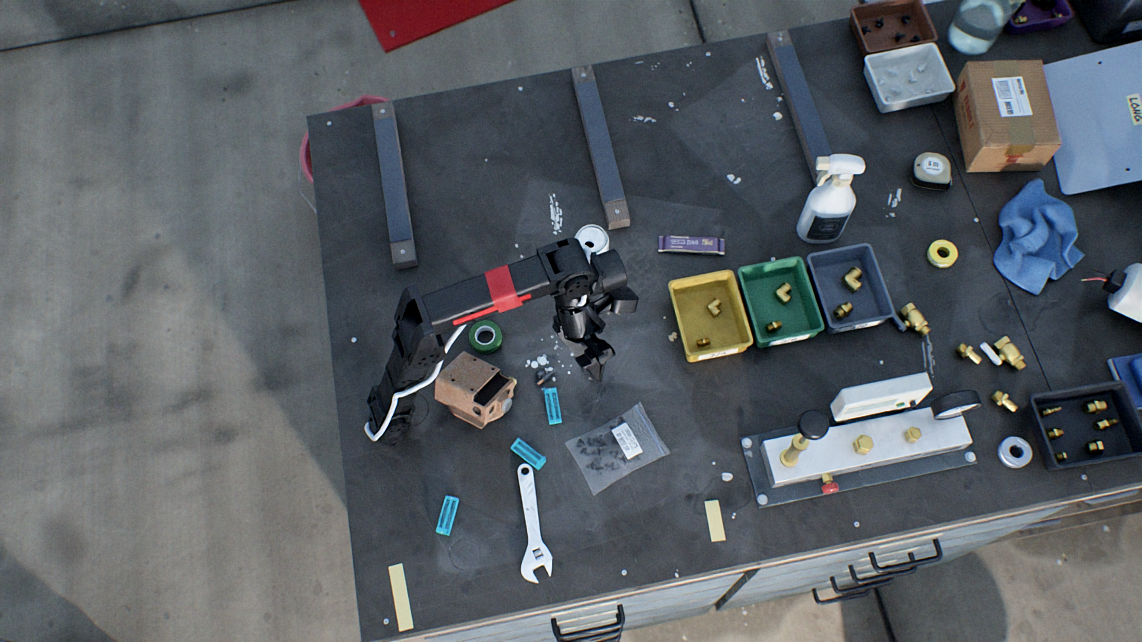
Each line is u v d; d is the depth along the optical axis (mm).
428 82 3218
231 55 3290
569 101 2063
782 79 2038
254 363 2834
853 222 1924
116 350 2866
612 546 1685
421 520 1714
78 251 3005
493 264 1914
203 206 3055
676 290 1853
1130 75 1955
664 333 1842
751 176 1974
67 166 3132
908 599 2506
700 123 2030
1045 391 1770
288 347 2851
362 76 3237
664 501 1713
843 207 1784
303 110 3189
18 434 2770
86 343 2878
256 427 2755
